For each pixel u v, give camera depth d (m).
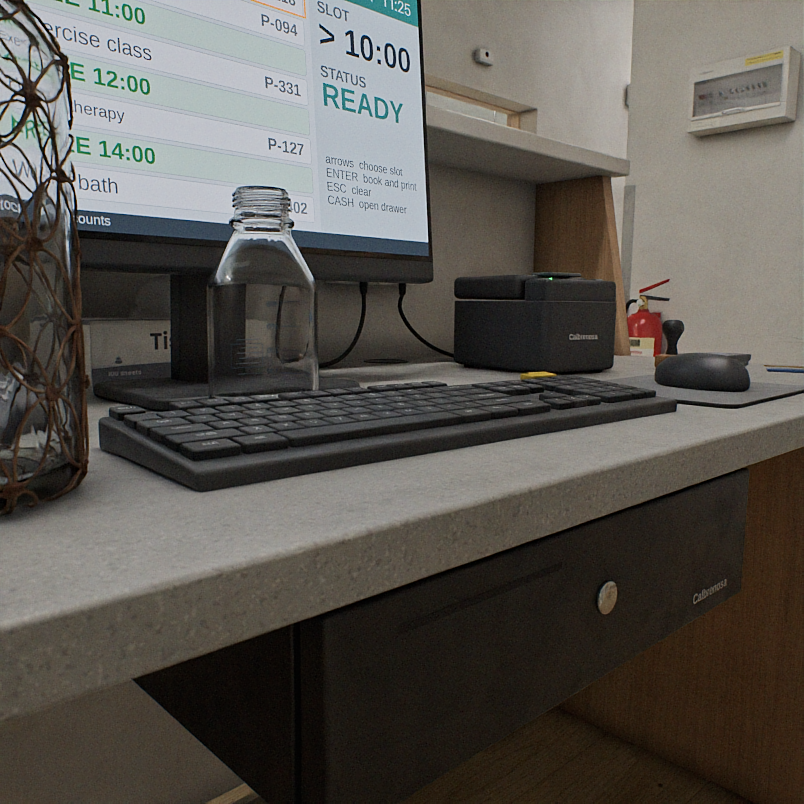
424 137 0.860
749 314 2.560
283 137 0.726
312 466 0.385
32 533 0.281
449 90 4.382
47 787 0.913
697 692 1.293
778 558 1.173
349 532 0.288
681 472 0.476
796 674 1.168
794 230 2.432
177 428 0.401
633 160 2.829
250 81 0.700
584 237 1.384
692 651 1.294
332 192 0.769
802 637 1.156
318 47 0.754
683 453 0.475
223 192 0.682
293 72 0.733
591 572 0.417
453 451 0.448
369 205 0.804
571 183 1.395
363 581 0.293
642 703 1.375
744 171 2.533
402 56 0.834
